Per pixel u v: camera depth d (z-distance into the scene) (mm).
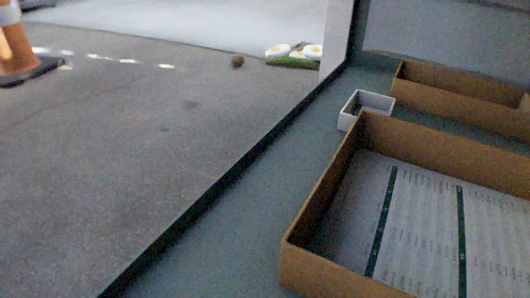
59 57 1044
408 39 736
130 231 420
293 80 925
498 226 275
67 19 1839
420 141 346
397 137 358
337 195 310
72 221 426
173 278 230
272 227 280
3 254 363
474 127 461
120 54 1127
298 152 383
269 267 244
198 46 1232
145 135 636
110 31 1474
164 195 486
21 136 618
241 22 1650
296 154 380
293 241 221
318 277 197
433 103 480
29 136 619
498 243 257
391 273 233
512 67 640
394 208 296
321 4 2412
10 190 471
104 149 588
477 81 529
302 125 441
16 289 324
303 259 194
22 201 452
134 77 919
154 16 1808
